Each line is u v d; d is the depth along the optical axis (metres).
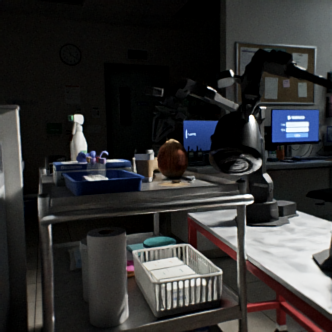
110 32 5.373
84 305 1.018
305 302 0.772
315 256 0.975
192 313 0.957
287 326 1.881
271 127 3.361
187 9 4.886
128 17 5.121
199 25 5.550
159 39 5.649
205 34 5.923
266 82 3.541
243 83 1.002
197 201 0.807
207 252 2.884
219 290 0.985
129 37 5.479
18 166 1.196
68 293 1.099
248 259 1.017
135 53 5.483
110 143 5.474
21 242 1.217
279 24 3.559
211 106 5.855
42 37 5.049
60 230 3.900
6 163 1.183
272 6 3.516
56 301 1.049
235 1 3.370
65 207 0.785
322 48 3.765
